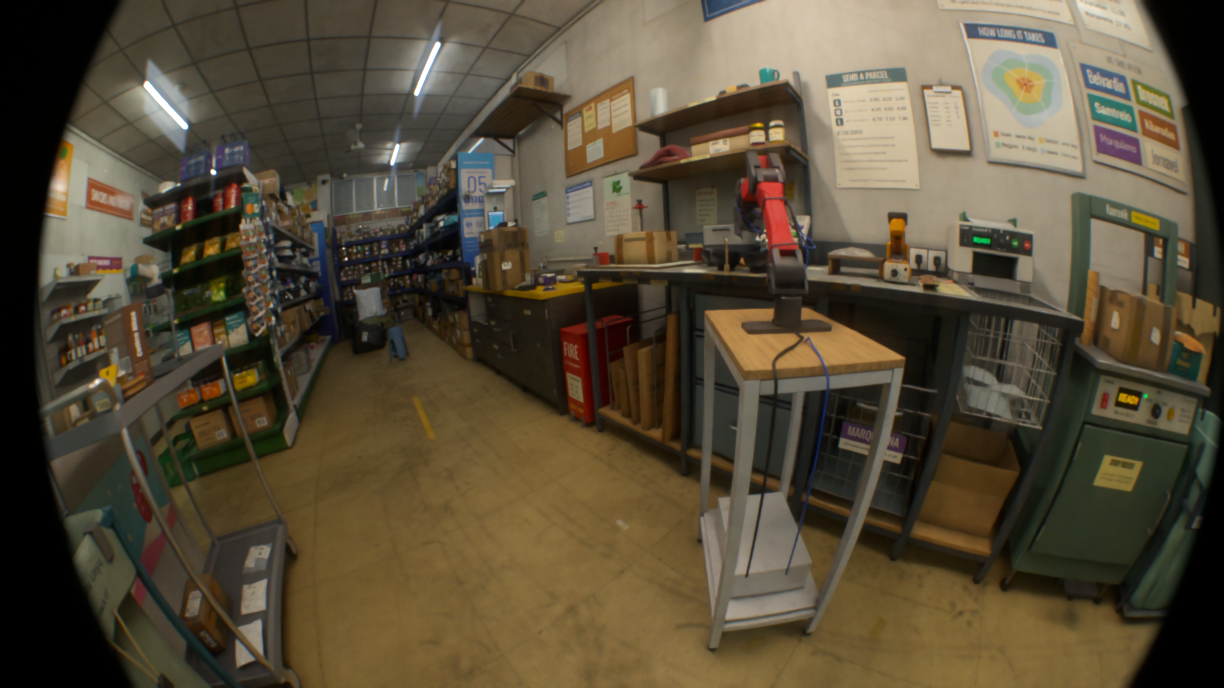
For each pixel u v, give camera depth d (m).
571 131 2.648
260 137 2.122
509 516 1.232
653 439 1.568
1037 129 0.521
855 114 1.174
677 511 1.246
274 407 1.498
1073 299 0.395
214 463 0.967
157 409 0.321
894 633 0.540
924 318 1.160
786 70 1.346
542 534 1.145
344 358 3.565
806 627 0.648
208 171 0.851
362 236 5.107
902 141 1.052
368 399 2.328
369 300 4.402
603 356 1.947
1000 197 0.769
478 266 3.116
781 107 1.434
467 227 2.987
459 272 3.298
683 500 1.306
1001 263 0.711
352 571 0.802
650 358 1.547
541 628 0.758
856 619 0.638
